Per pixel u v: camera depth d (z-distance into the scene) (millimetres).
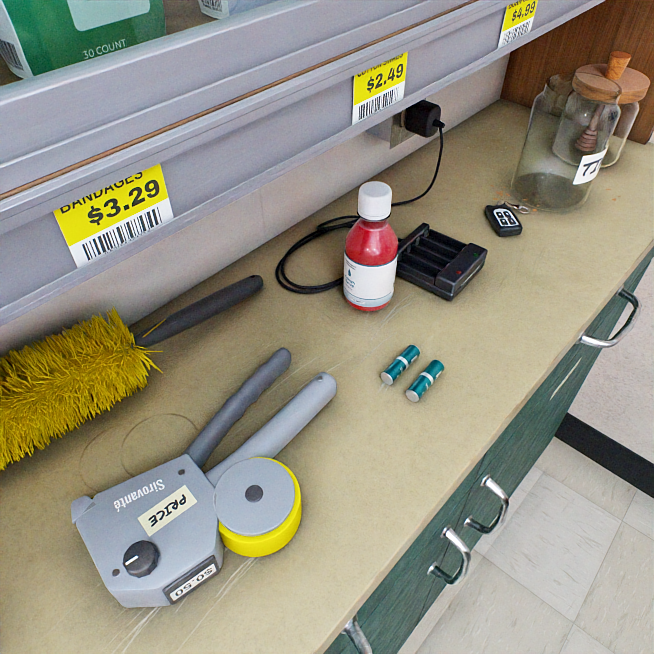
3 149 165
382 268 552
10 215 166
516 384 528
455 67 321
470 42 320
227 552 416
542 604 1220
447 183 783
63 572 406
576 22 834
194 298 615
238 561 411
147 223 208
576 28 838
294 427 465
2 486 455
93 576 404
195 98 202
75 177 176
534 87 931
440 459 471
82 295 521
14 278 181
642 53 797
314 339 570
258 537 391
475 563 1283
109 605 390
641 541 1319
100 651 370
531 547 1309
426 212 733
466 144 864
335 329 580
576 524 1348
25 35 212
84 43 229
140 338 526
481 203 747
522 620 1197
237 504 403
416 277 619
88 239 192
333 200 754
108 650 370
